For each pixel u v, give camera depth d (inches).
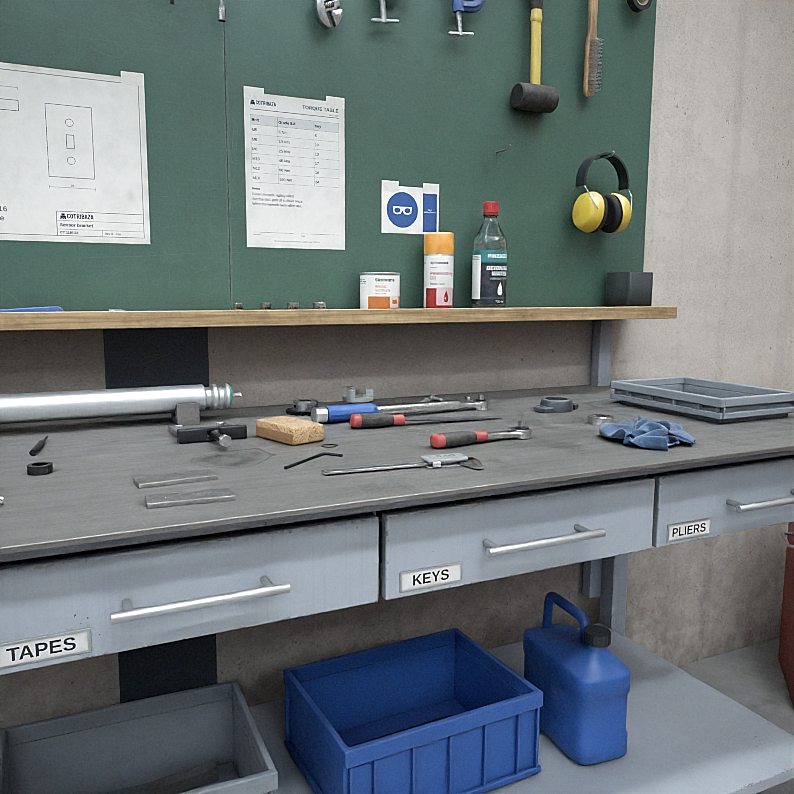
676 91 78.80
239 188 58.29
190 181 56.65
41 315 49.05
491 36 66.15
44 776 51.05
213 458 44.04
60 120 52.39
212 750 55.66
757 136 84.66
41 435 50.52
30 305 53.00
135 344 58.36
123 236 55.07
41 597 32.05
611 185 73.87
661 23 76.85
